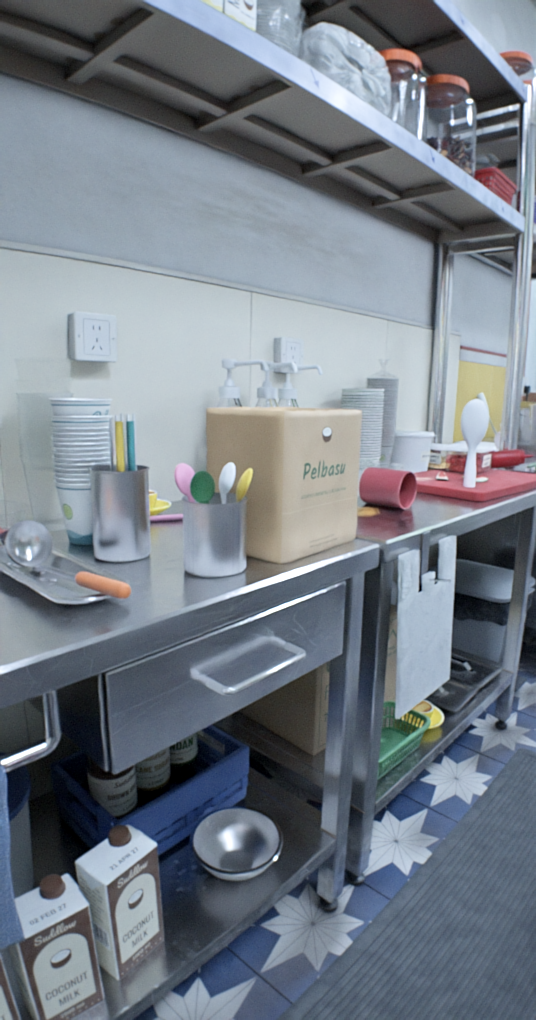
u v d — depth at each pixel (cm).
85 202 97.5
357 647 92.0
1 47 79.3
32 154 88.8
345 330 157.9
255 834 96.0
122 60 85.4
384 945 95.2
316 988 86.9
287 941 96.5
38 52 82.4
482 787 139.6
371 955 93.0
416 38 136.0
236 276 126.5
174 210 111.5
